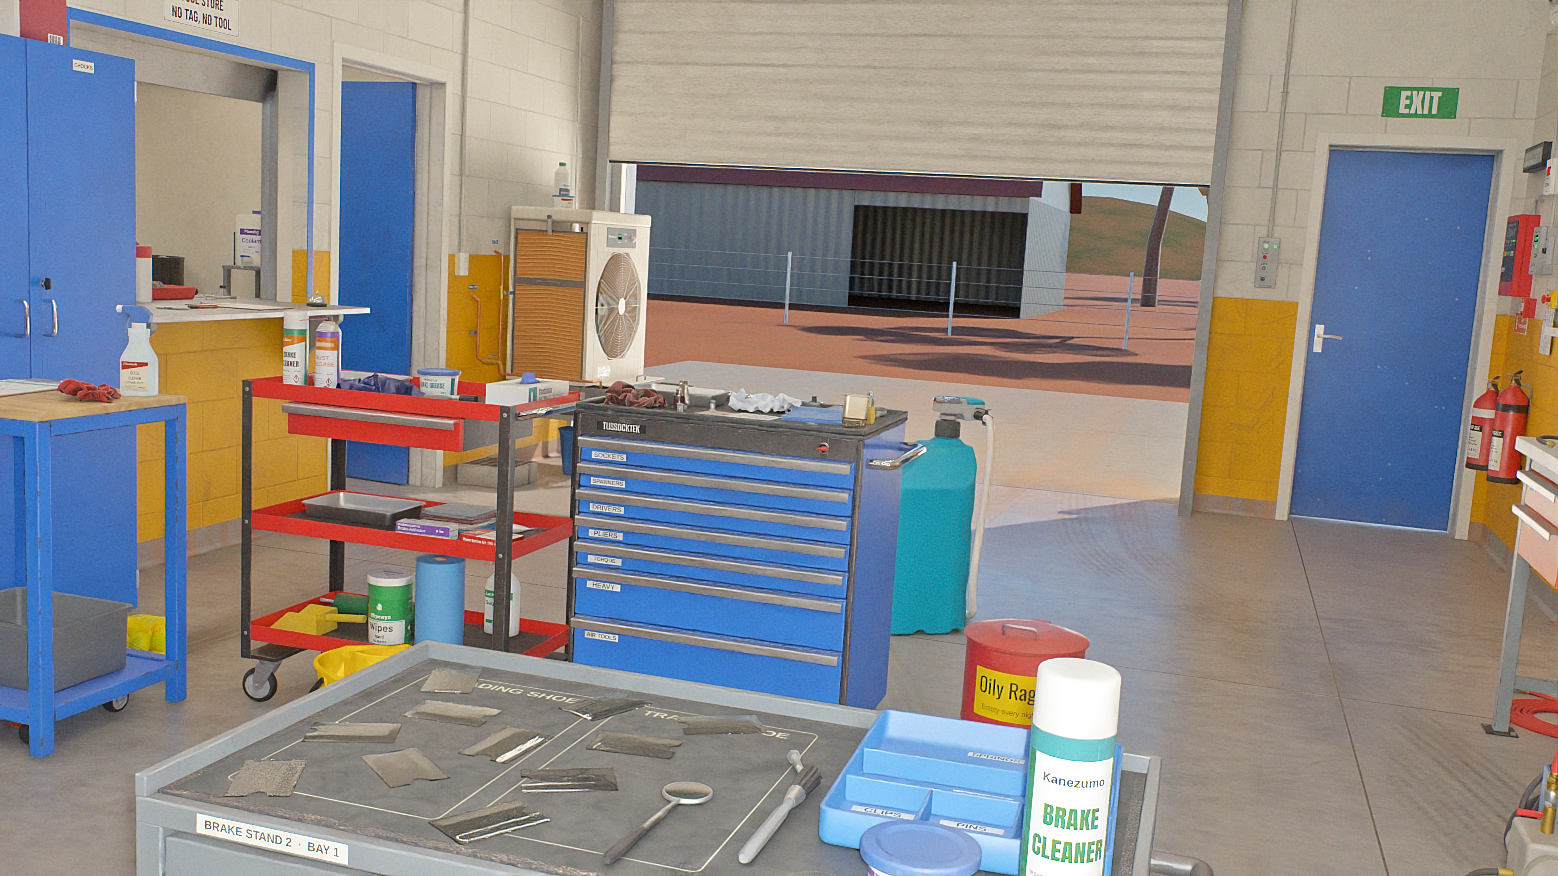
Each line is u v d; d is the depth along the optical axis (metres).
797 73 8.102
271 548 5.703
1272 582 6.160
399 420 3.574
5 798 3.166
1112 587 5.885
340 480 4.184
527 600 5.130
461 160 7.168
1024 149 7.748
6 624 3.493
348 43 6.172
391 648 3.487
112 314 4.410
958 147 7.855
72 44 4.960
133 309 3.637
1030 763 1.103
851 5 8.013
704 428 3.332
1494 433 6.682
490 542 3.627
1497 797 3.716
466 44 7.076
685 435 3.349
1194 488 7.880
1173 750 3.933
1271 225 7.571
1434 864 3.263
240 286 9.655
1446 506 7.640
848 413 3.317
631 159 8.456
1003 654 3.392
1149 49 7.523
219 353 5.567
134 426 4.547
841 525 3.229
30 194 4.064
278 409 5.954
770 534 3.317
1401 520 7.717
